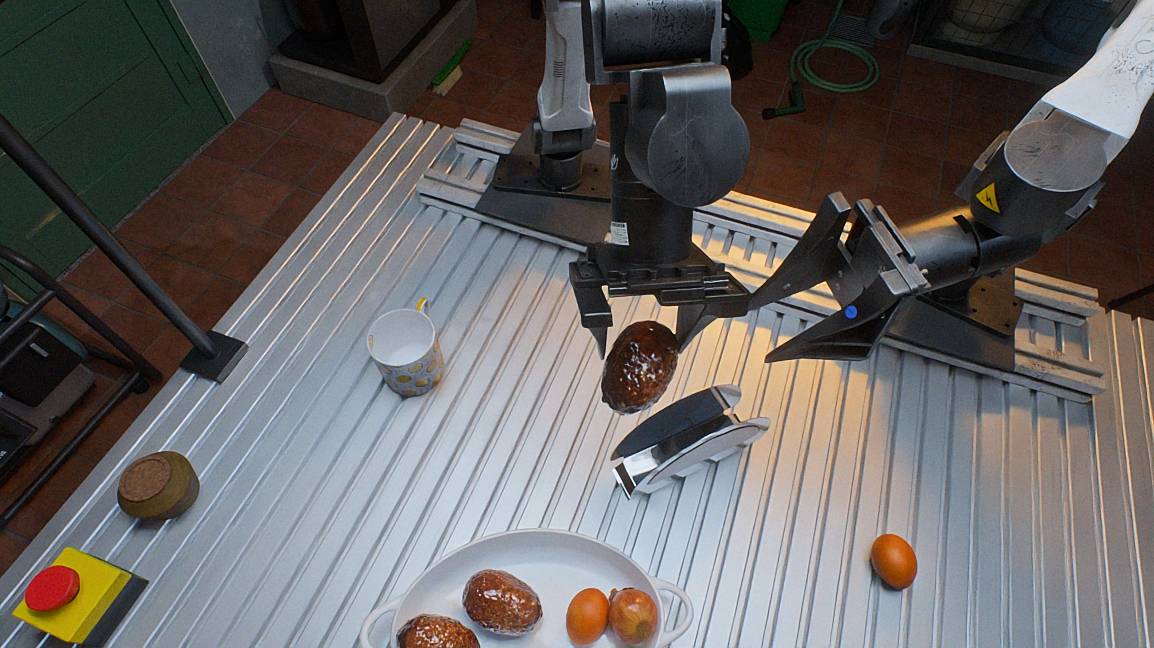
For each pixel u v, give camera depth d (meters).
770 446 0.762
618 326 0.853
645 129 0.336
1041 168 0.395
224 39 2.175
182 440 0.757
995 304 0.812
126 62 1.901
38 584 0.594
